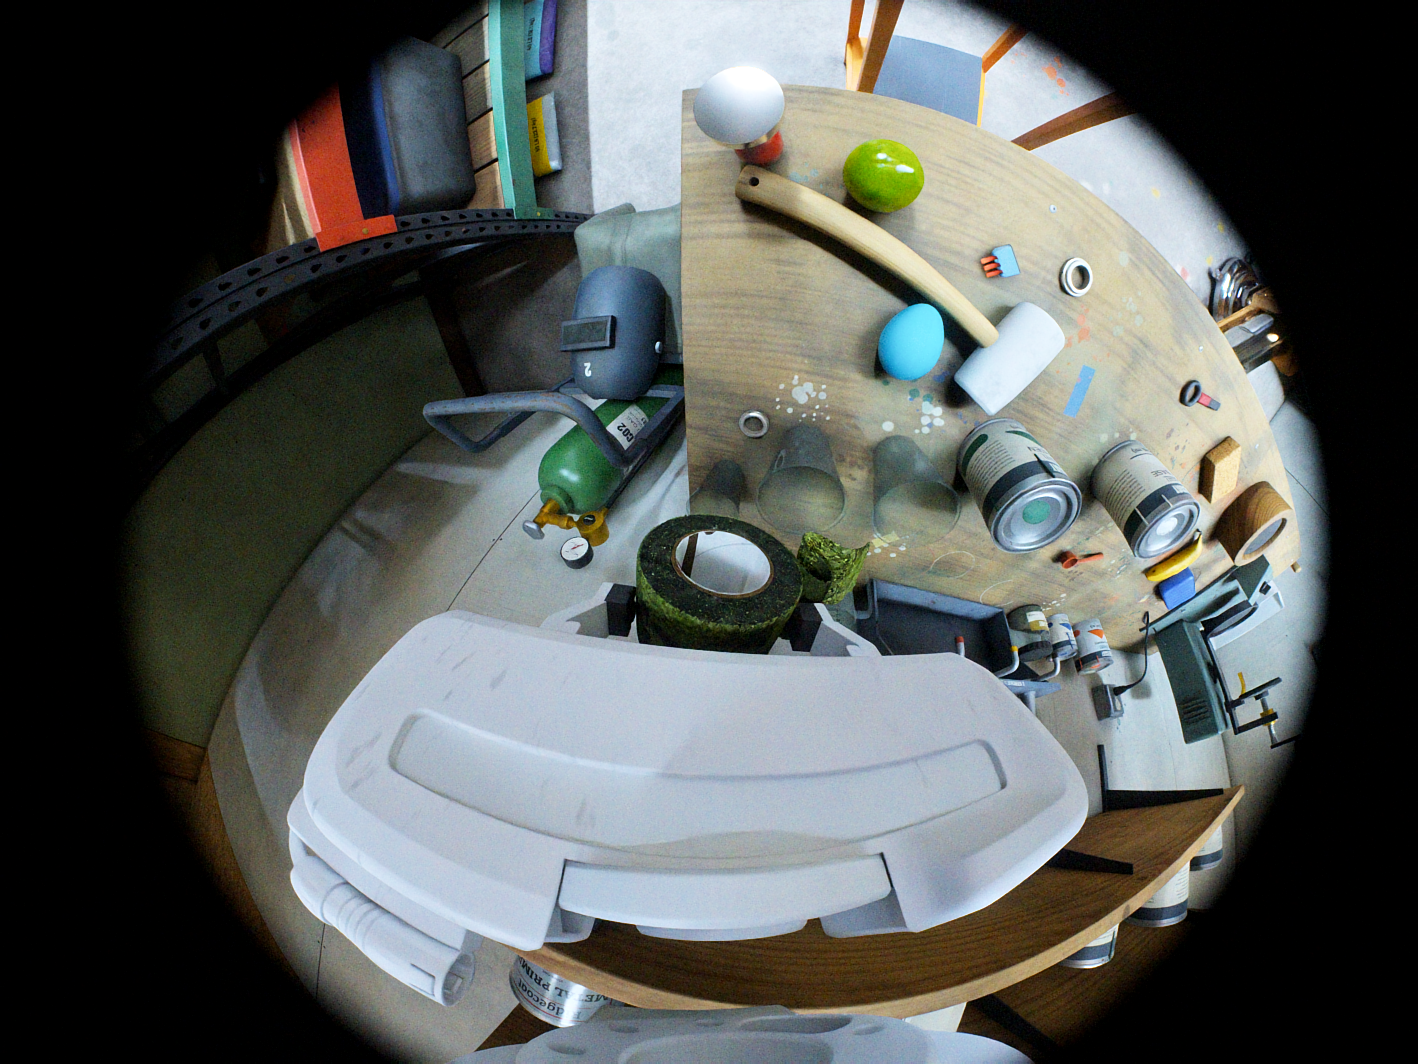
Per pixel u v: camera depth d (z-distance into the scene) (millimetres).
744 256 195
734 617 101
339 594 490
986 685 67
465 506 732
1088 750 302
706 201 155
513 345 1102
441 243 260
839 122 73
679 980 57
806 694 67
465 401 288
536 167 393
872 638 458
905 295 182
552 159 383
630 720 54
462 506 732
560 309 942
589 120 295
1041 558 347
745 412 332
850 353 246
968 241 118
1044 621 404
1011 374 157
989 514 225
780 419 332
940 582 477
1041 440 223
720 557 152
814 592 132
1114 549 259
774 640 123
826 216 135
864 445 326
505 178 271
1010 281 126
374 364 657
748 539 142
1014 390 166
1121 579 287
